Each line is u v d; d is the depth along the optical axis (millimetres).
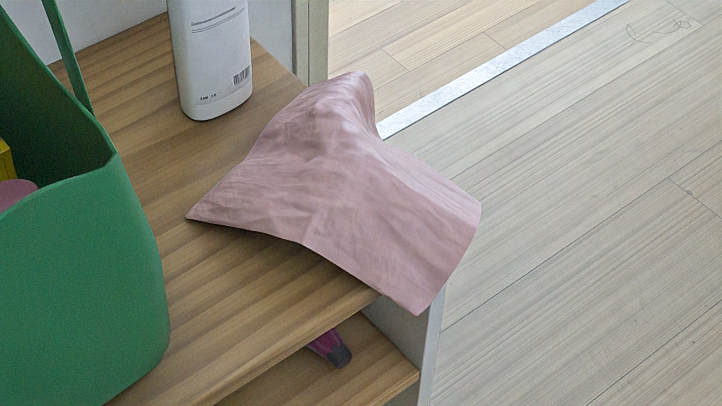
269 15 1250
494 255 1534
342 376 1106
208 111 1023
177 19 945
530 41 1831
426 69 1781
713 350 1441
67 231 672
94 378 772
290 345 881
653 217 1589
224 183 949
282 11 1260
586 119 1717
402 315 1088
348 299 905
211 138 1020
